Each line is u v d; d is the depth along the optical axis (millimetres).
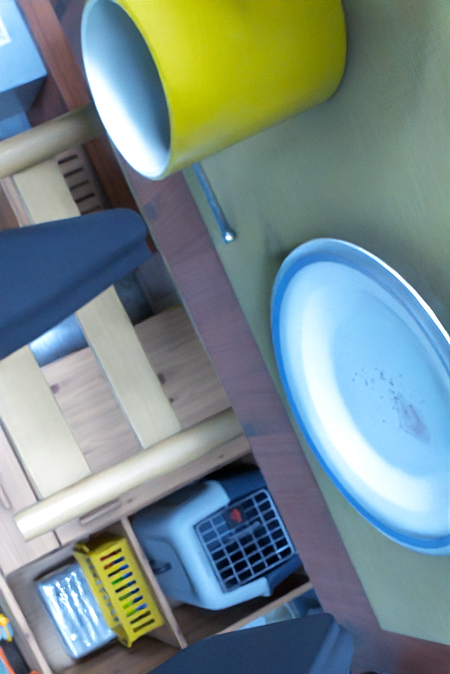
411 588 639
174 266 736
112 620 2699
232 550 2958
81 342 2880
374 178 480
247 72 430
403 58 426
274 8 428
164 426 1079
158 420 1078
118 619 2781
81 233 54
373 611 712
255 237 607
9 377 1053
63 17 705
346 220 516
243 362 709
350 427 599
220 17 420
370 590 693
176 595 2721
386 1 419
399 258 492
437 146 432
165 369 2468
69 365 2399
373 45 438
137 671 2552
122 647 2822
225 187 610
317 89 458
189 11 417
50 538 2399
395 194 472
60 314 52
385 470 586
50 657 2862
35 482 1056
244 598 2545
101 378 2422
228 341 714
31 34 2500
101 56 473
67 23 704
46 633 2857
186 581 2568
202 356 2495
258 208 588
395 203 475
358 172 489
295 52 437
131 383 1073
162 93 491
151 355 2457
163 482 2476
